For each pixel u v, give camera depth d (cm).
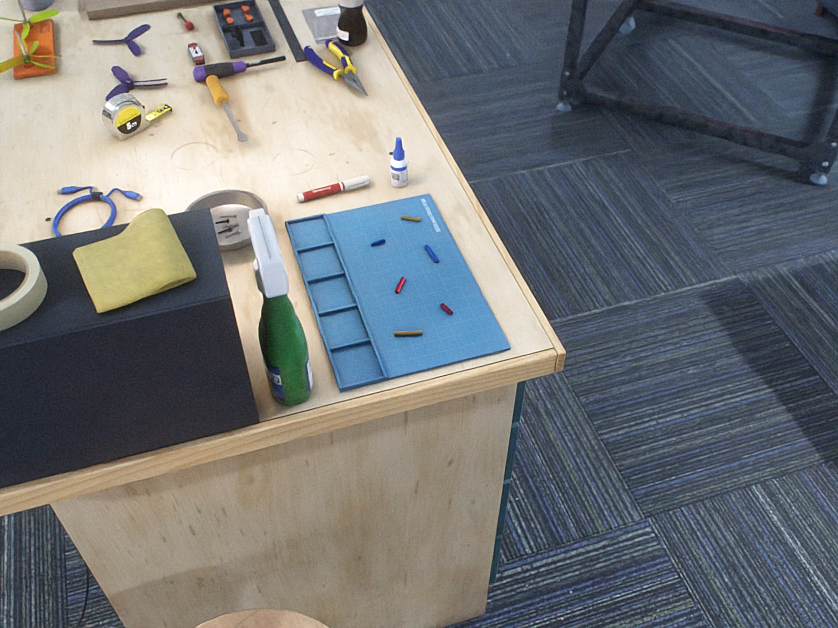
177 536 116.1
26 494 92.1
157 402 89.3
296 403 98.8
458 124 287.4
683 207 257.3
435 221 121.2
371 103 142.7
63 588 174.1
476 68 311.9
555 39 326.3
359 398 100.0
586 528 183.3
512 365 103.5
